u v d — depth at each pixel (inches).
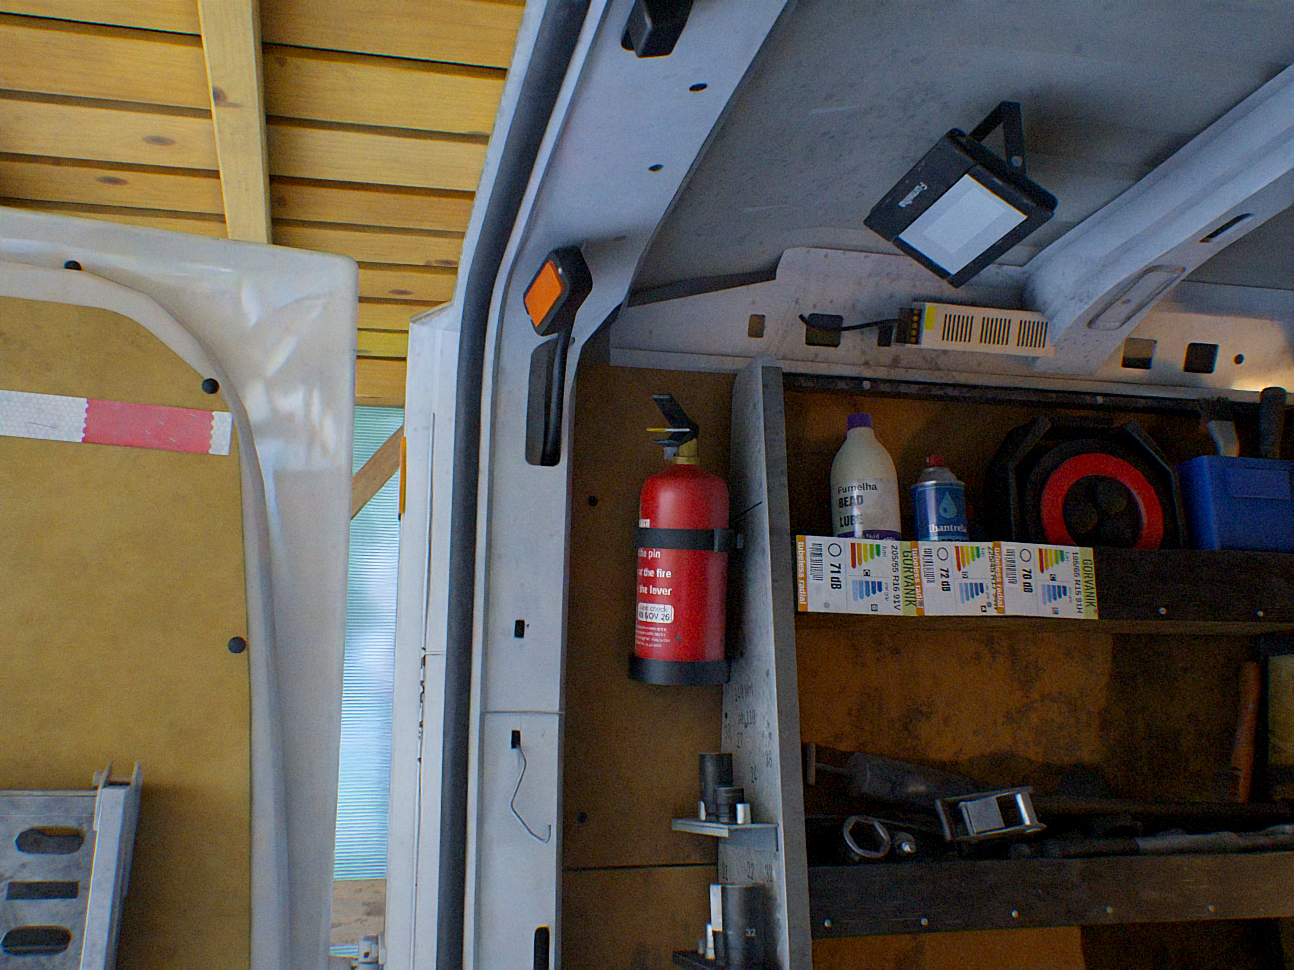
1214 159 52.65
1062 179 55.88
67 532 52.80
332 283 61.61
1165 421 68.28
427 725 55.05
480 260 48.84
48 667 51.62
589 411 60.02
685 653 55.85
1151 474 63.50
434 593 55.33
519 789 53.72
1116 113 50.84
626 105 40.23
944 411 64.89
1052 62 47.20
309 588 58.45
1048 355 64.00
